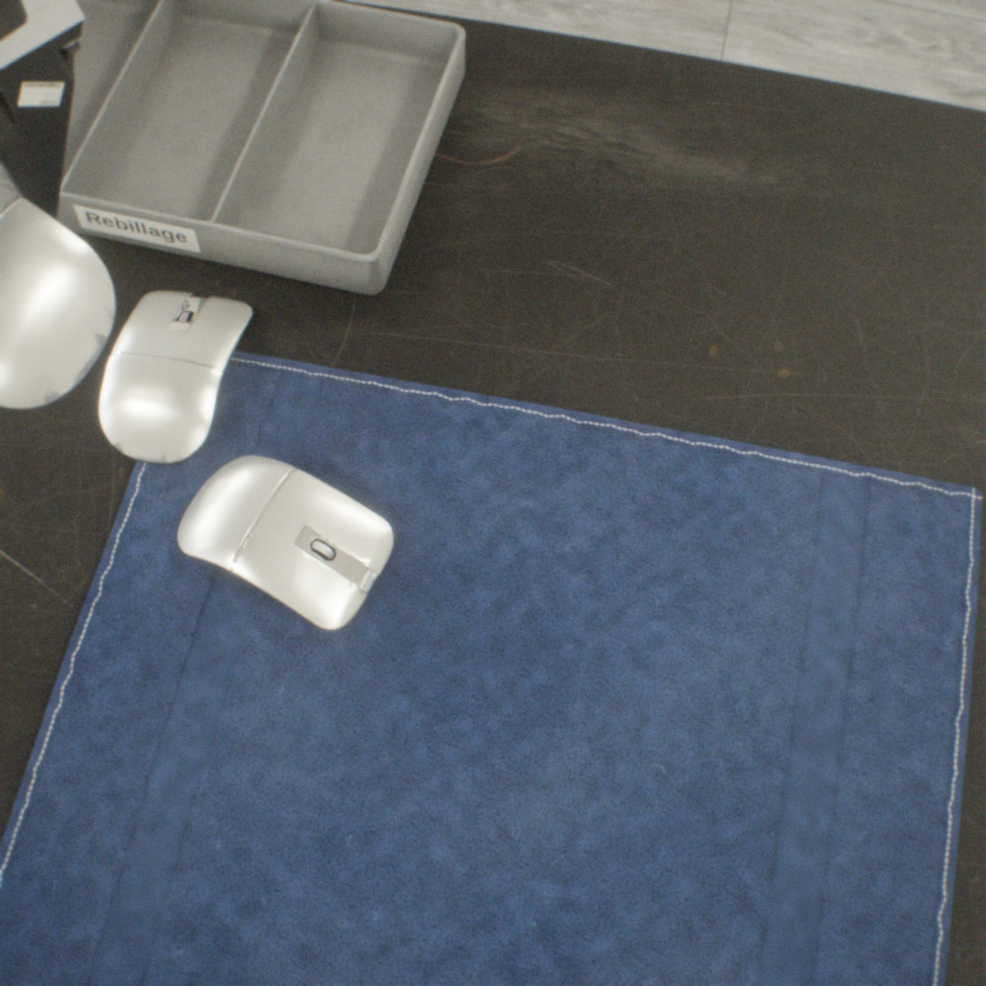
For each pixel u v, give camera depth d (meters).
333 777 0.606
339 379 0.698
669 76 0.797
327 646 0.634
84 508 0.669
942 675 0.629
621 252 0.739
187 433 0.667
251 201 0.750
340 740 0.614
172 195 0.752
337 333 0.715
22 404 0.421
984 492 0.676
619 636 0.637
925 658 0.633
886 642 0.636
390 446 0.681
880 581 0.650
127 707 0.619
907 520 0.665
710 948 0.574
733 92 0.792
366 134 0.771
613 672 0.629
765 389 0.701
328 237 0.739
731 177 0.763
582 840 0.594
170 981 0.565
